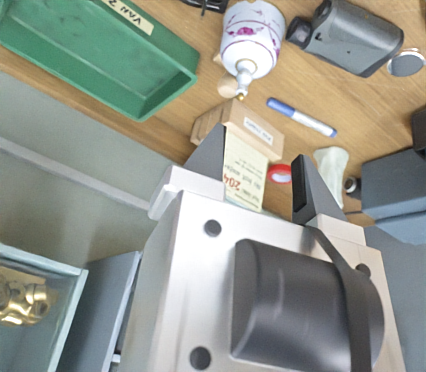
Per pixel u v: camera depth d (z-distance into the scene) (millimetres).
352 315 104
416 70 482
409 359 792
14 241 518
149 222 657
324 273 111
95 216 599
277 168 763
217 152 164
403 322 832
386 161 663
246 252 112
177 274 109
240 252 116
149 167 686
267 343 99
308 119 609
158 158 703
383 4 423
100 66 595
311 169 186
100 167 626
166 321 100
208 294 109
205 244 118
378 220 676
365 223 951
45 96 598
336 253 125
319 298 104
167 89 581
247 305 101
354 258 140
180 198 124
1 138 525
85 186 593
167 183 138
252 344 98
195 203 125
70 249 562
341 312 105
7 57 552
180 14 484
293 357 102
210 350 100
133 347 117
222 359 100
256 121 633
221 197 144
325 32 424
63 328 391
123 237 619
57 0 494
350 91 552
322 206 170
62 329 390
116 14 456
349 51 443
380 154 677
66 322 394
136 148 679
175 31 510
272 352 100
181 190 127
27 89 583
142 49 546
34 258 391
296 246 132
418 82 514
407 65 477
